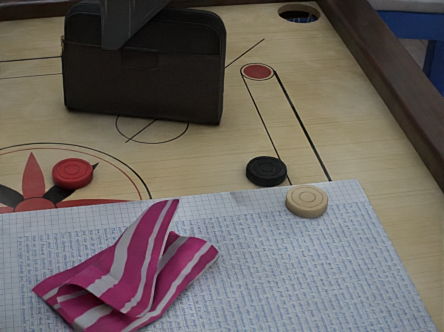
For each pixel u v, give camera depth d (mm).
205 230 604
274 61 799
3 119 707
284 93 754
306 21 995
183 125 708
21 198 625
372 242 599
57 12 855
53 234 594
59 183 633
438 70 1343
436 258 587
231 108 731
